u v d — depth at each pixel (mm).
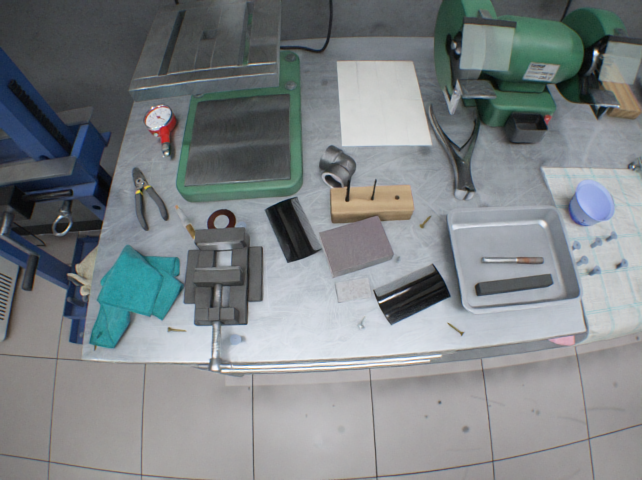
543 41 520
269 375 1356
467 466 1195
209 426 1283
